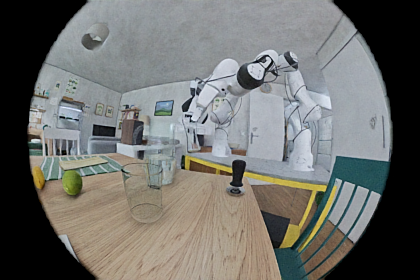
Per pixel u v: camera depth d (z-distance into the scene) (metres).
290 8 0.373
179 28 1.016
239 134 2.349
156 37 1.126
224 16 0.803
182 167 2.458
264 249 0.085
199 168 2.044
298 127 0.488
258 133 2.110
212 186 0.334
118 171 0.309
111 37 0.770
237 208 0.209
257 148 2.100
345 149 0.573
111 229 0.077
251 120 2.129
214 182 0.370
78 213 0.054
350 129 0.501
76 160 0.212
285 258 0.162
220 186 0.337
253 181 2.075
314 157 1.924
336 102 0.706
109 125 2.891
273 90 2.228
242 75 0.320
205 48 1.477
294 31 0.701
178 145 1.849
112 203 0.138
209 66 2.012
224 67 0.376
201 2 0.590
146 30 0.927
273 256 0.067
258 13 0.646
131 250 0.060
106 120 2.736
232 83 0.402
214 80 0.365
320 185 0.257
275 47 1.159
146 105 2.903
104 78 1.935
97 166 0.276
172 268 0.055
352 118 0.459
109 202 0.136
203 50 1.530
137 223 0.118
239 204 0.227
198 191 0.289
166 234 0.114
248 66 0.307
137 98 3.016
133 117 2.753
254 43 1.209
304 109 0.445
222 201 0.241
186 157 0.916
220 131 0.908
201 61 1.853
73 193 0.076
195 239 0.114
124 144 0.959
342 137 0.637
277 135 2.084
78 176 0.106
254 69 0.305
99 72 1.578
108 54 1.134
